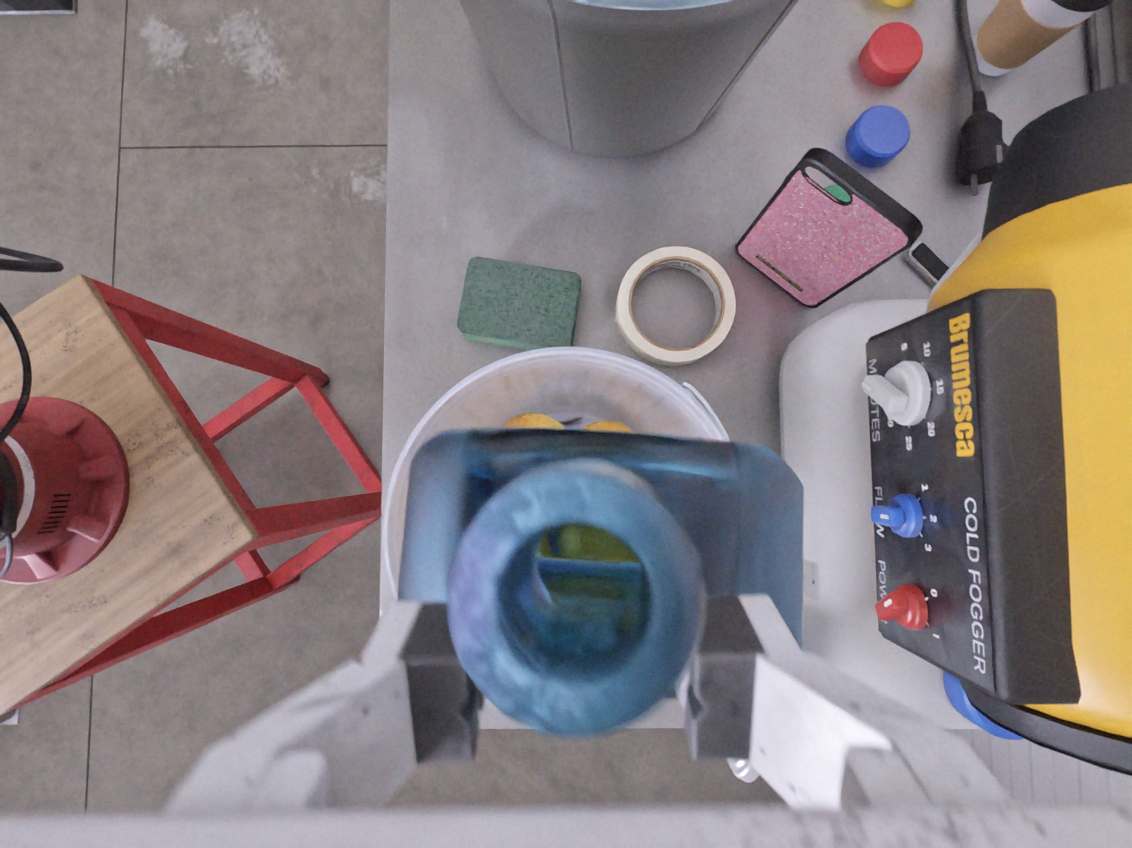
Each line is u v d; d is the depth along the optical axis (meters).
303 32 1.474
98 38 1.476
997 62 0.514
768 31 0.386
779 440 0.513
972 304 0.253
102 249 1.436
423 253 0.527
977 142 0.505
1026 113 0.533
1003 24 0.486
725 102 0.536
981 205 0.527
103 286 0.736
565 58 0.373
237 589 1.130
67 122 1.461
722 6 0.310
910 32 0.517
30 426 0.653
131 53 1.473
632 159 0.533
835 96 0.536
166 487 0.684
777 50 0.539
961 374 0.259
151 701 1.356
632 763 1.339
